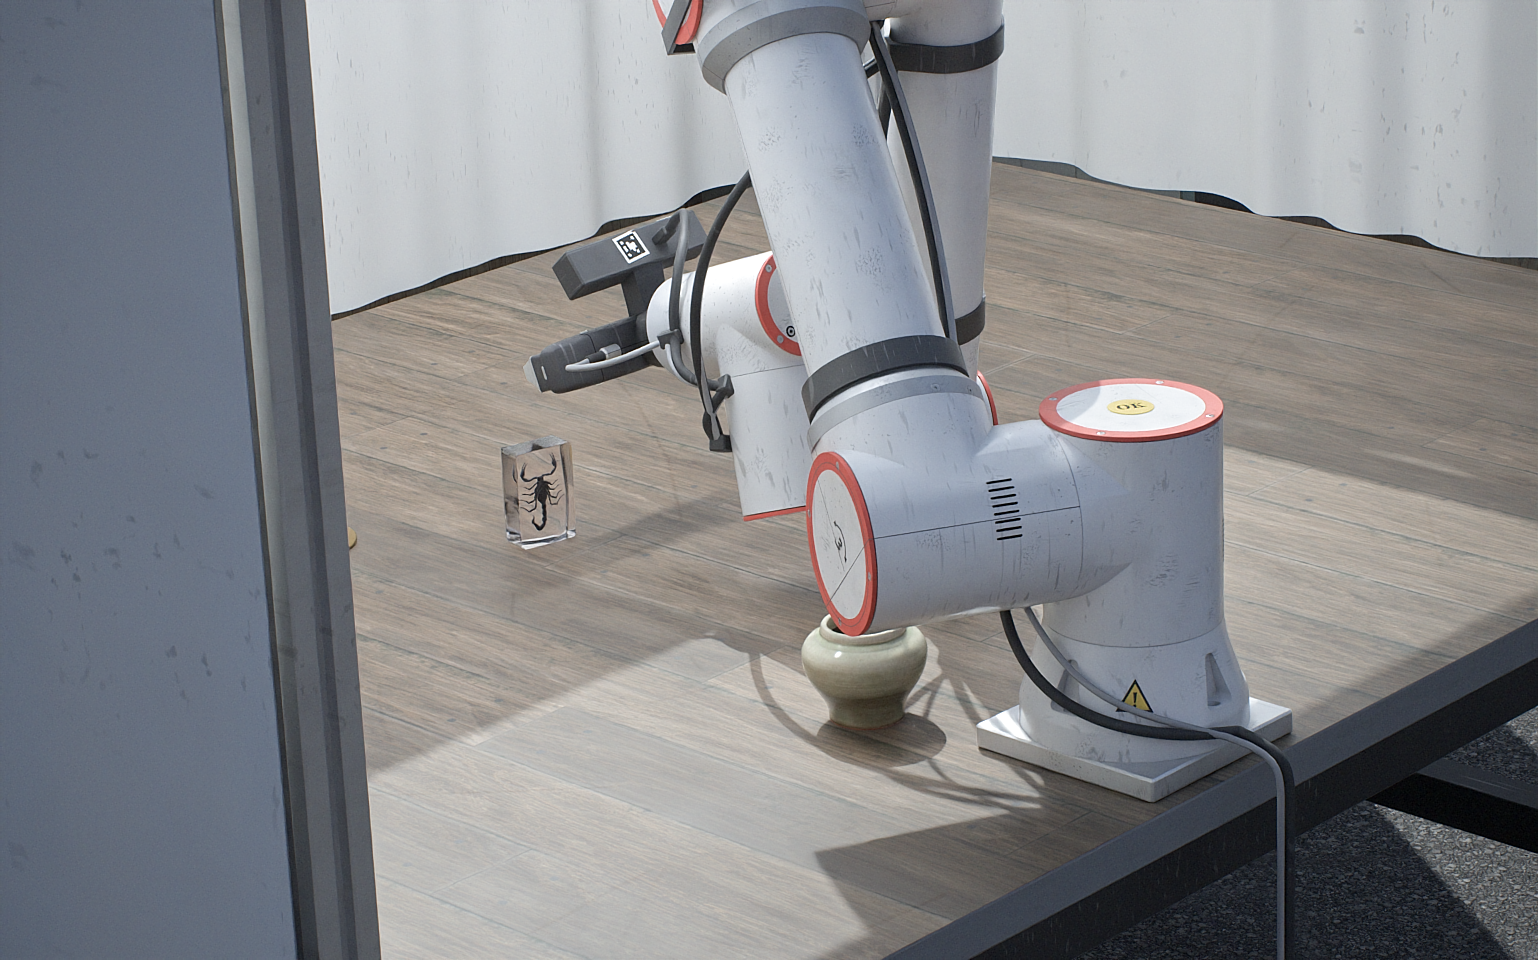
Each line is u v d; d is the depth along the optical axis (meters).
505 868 2.523
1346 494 3.093
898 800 2.595
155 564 2.035
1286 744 2.654
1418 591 2.899
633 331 3.025
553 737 2.713
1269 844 2.674
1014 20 3.991
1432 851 4.152
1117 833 2.535
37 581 2.082
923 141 2.806
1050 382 3.374
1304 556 2.973
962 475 2.528
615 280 3.018
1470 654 2.789
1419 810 3.802
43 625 2.089
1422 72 3.673
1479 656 2.797
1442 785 3.775
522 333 3.559
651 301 2.988
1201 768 2.603
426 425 3.334
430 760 2.685
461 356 3.504
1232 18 3.814
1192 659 2.597
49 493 2.059
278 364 1.954
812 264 2.597
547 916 2.456
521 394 3.400
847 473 2.517
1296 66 3.760
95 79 1.953
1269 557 2.974
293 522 1.981
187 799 2.077
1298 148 3.786
